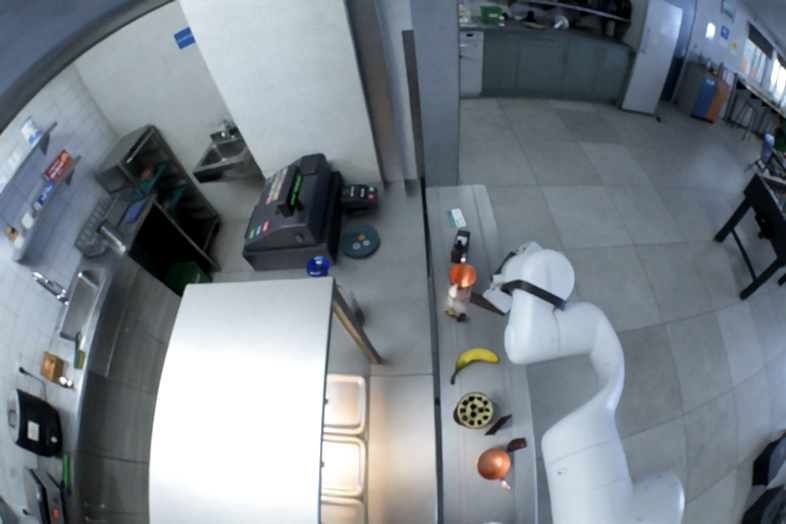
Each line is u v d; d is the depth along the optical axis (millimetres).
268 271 1045
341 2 621
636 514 137
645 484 164
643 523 127
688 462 968
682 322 1477
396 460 672
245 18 624
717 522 540
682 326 1463
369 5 628
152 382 1377
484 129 2789
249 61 749
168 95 1422
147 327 1420
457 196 1193
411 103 911
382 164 1130
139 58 1140
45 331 961
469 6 2579
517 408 746
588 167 2358
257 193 2252
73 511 461
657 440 1136
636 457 1127
